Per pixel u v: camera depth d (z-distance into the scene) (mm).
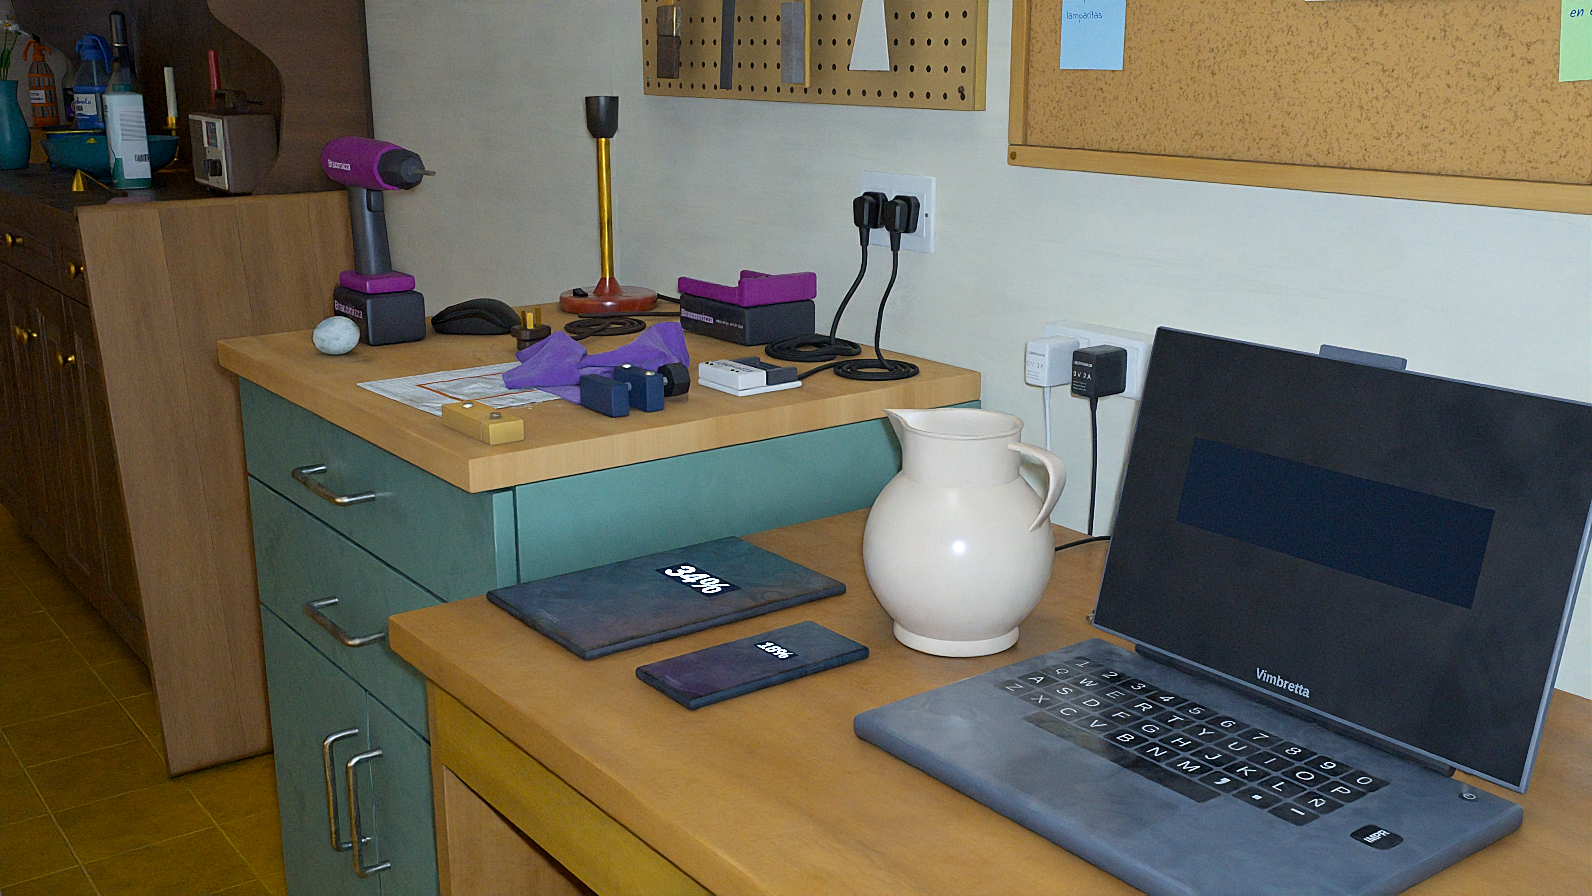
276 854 2365
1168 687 1055
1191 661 1071
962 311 1632
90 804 2523
